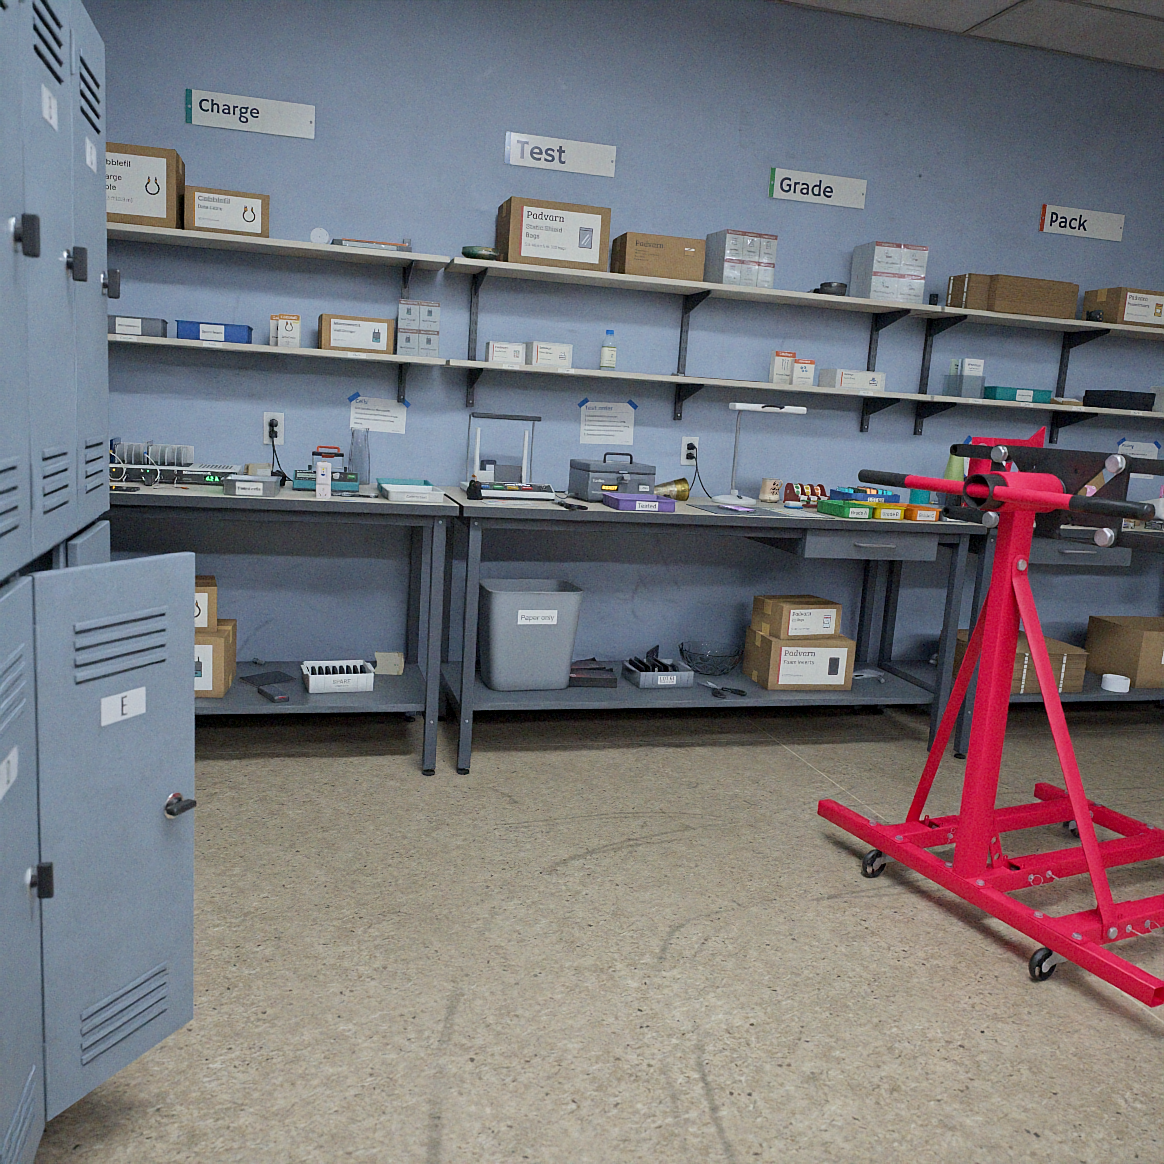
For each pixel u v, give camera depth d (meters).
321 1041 1.980
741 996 2.227
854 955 2.430
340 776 3.351
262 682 3.517
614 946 2.401
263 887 2.575
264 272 3.628
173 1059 1.900
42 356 1.379
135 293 3.535
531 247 3.583
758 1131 1.809
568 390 3.980
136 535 3.673
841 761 3.822
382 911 2.493
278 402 3.716
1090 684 4.288
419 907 2.525
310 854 2.774
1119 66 4.336
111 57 3.393
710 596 4.286
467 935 2.407
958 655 4.222
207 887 2.556
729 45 3.903
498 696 3.556
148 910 1.622
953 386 4.235
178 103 3.467
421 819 3.051
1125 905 2.489
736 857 2.929
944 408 4.205
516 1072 1.926
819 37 3.986
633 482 3.643
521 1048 1.998
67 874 1.466
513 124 3.754
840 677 3.920
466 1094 1.856
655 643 4.260
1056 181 4.356
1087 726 4.501
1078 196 4.395
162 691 1.592
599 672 3.817
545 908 2.560
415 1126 1.766
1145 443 4.704
